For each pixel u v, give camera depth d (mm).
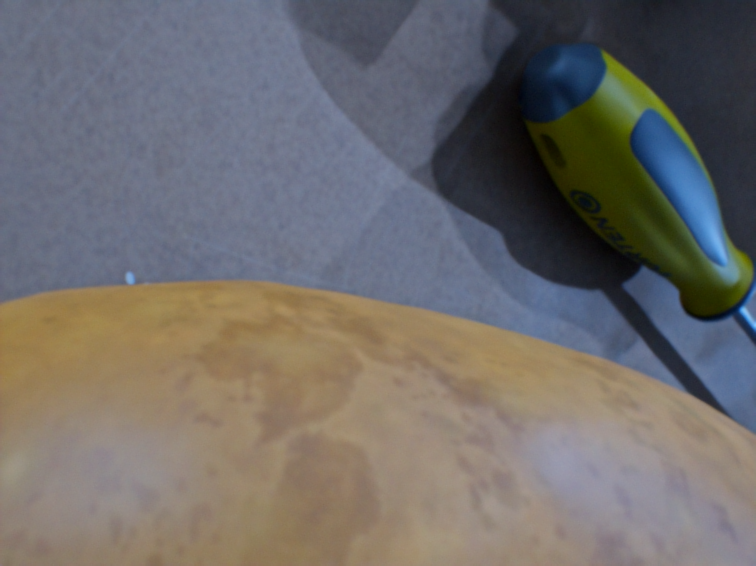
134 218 341
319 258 376
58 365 80
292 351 82
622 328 453
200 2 345
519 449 81
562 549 78
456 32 396
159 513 73
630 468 84
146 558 72
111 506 74
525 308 425
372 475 76
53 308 85
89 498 74
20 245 324
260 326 83
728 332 486
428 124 393
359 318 87
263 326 83
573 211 433
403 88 387
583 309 440
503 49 407
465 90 400
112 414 77
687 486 85
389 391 81
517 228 419
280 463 75
